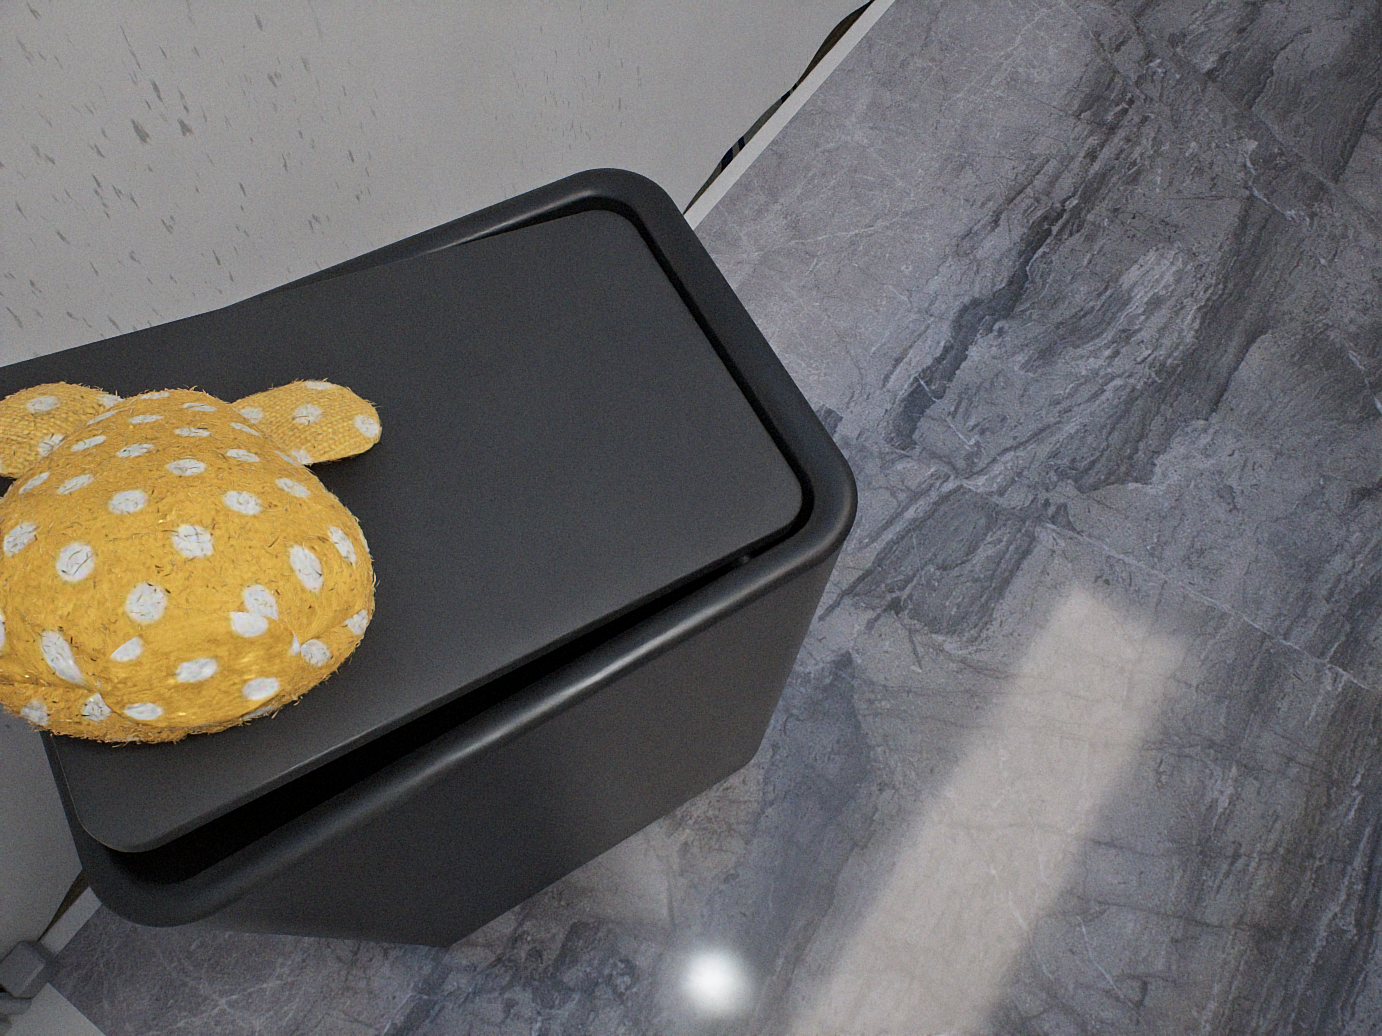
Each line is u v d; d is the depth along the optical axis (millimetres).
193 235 390
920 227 719
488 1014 535
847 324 689
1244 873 561
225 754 244
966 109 758
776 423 301
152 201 367
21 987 526
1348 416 664
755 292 699
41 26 304
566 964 544
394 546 272
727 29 648
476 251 318
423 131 467
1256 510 640
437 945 530
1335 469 650
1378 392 670
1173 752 585
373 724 252
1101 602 618
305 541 218
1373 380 673
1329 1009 536
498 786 304
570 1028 533
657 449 296
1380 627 612
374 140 438
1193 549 630
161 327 292
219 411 253
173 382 285
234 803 242
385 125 440
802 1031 532
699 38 621
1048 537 633
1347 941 548
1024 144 746
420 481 282
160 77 345
